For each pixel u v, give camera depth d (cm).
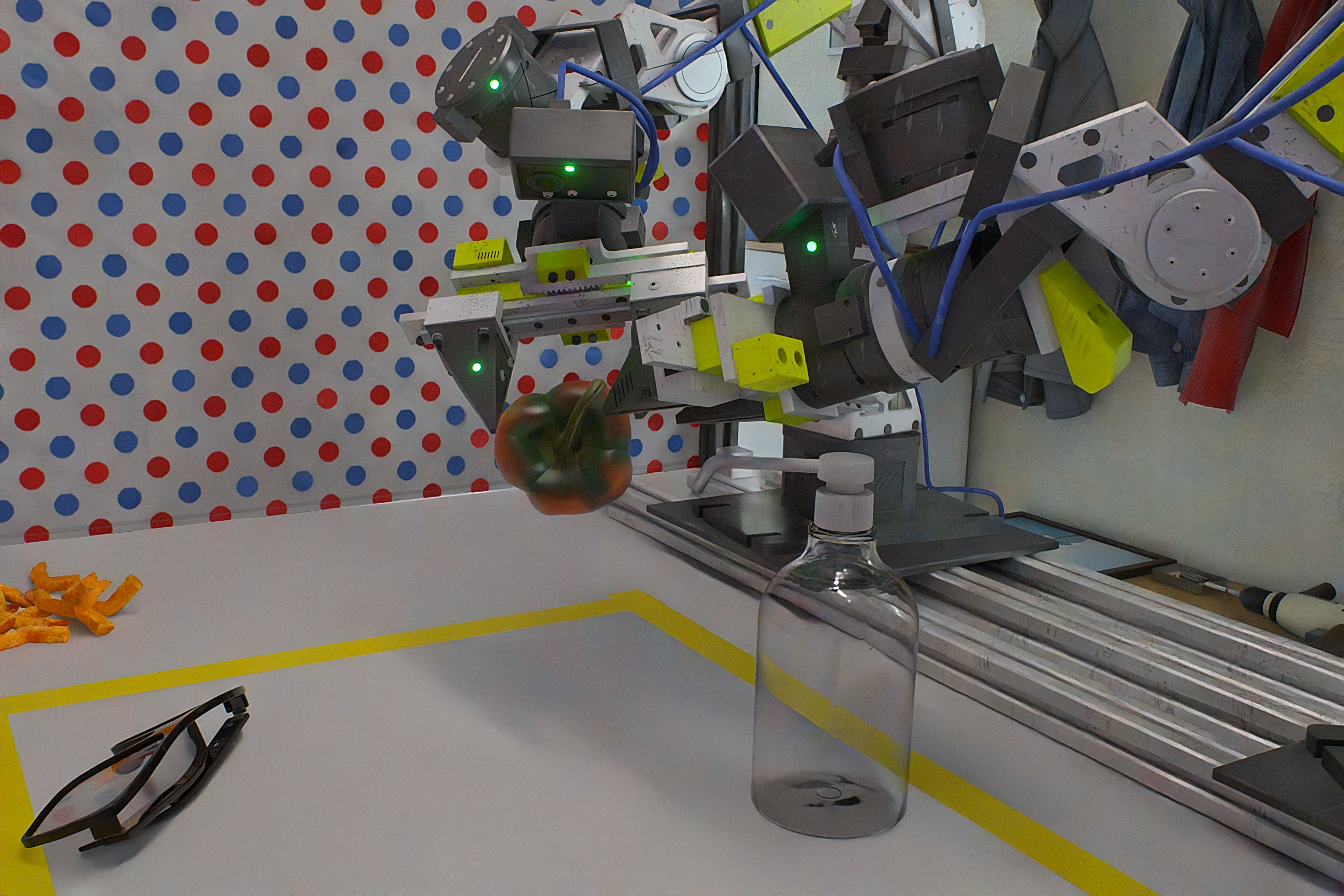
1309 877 60.7
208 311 109.8
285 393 114.4
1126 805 67.1
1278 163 50.3
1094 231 55.1
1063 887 59.3
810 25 88.2
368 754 70.6
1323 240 226.2
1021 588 97.9
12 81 99.4
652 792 67.2
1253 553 243.3
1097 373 57.0
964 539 100.6
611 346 129.8
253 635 87.4
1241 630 84.3
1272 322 224.5
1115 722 70.4
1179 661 78.7
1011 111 55.6
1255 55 230.5
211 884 57.8
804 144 64.3
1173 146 53.8
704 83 83.3
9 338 102.7
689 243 132.0
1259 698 73.2
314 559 103.8
